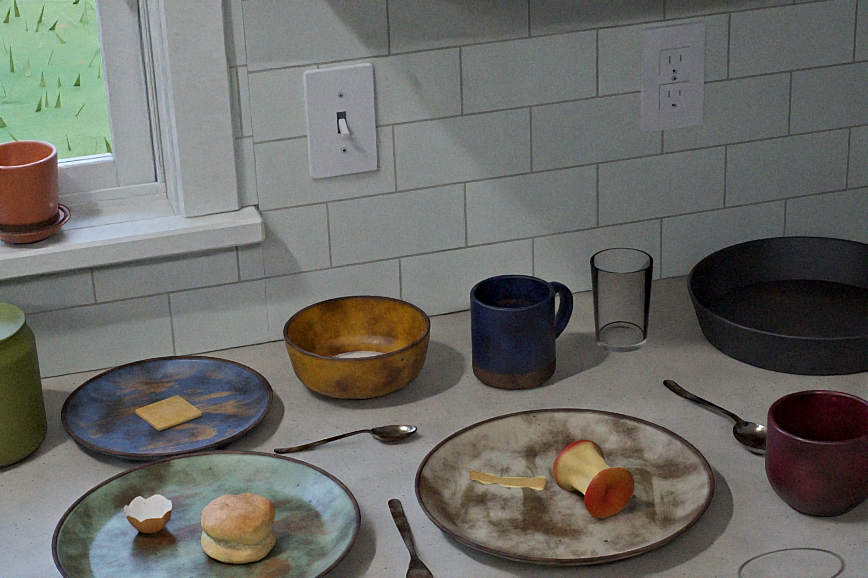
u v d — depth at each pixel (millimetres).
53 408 1930
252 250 1999
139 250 1924
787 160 2141
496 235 2074
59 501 1762
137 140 1977
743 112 2100
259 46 1913
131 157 1983
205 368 1964
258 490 1748
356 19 1931
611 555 1594
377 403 1913
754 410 1869
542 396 1913
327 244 2021
